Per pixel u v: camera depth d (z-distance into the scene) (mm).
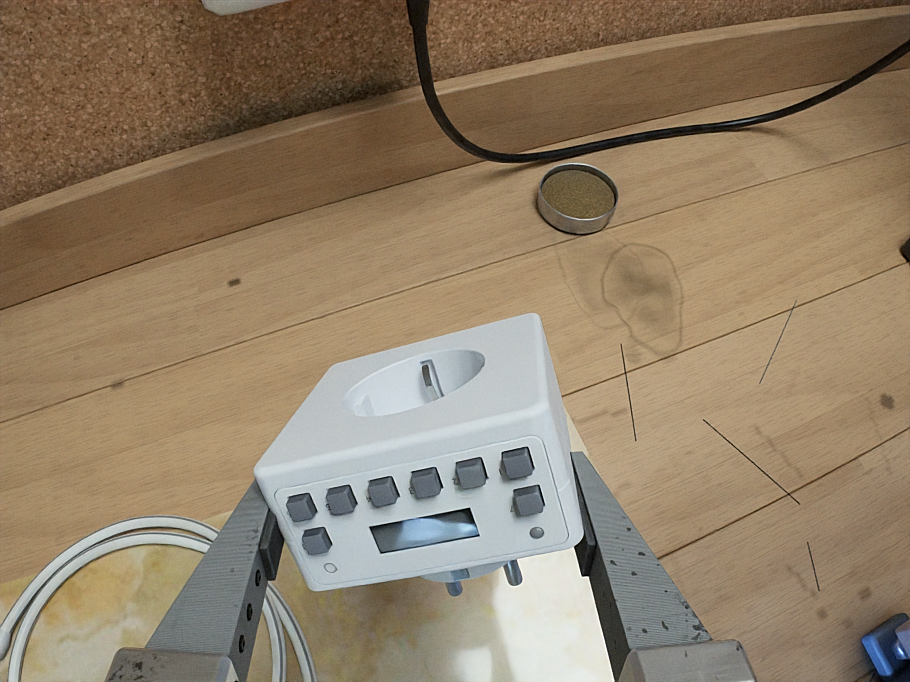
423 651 281
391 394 185
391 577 144
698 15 427
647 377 359
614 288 391
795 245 412
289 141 370
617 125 467
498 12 372
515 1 369
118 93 321
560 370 361
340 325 377
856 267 403
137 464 330
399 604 292
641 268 400
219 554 130
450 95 387
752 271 399
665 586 124
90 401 349
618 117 460
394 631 286
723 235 415
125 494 321
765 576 299
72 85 305
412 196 431
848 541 306
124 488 322
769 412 347
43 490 320
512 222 419
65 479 324
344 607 291
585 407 349
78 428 340
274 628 276
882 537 307
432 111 345
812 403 349
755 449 335
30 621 276
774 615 288
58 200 339
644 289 391
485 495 133
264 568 137
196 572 125
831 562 301
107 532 303
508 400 134
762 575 299
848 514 314
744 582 298
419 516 137
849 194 440
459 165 443
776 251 409
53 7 267
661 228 418
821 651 278
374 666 277
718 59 442
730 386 355
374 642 283
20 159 325
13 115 302
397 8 345
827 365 363
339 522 140
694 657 106
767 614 289
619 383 357
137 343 370
